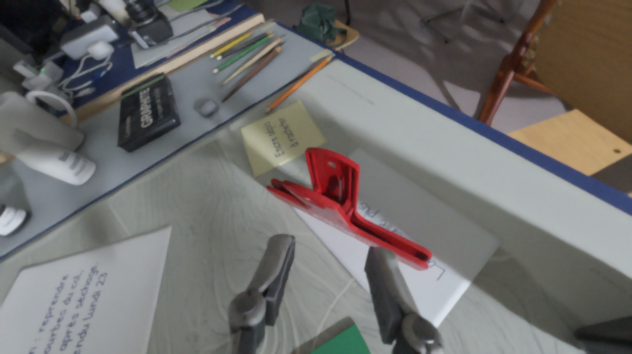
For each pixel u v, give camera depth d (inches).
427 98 9.70
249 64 15.07
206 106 12.55
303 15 39.79
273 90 12.84
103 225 9.91
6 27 21.83
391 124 9.32
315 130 10.11
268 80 13.61
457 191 7.08
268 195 8.72
